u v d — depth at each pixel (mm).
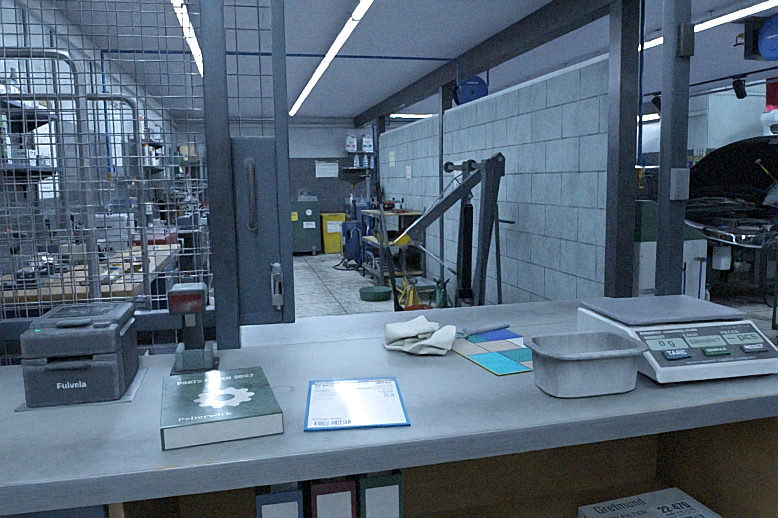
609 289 3610
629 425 950
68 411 992
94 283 1434
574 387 1008
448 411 972
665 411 964
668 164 1583
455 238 6297
